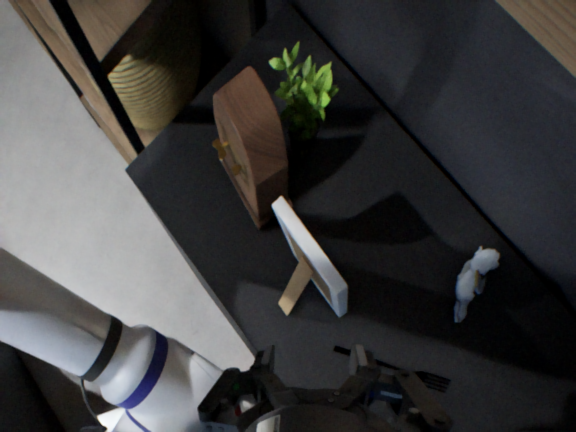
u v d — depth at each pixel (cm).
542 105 37.3
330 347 57.5
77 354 46.4
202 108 62.5
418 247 53.3
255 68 59.6
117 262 156.4
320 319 57.8
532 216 45.9
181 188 64.1
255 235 60.4
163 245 149.8
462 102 44.5
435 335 53.1
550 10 30.6
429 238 52.9
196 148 63.0
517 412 50.4
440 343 52.9
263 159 46.6
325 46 56.3
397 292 54.4
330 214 56.8
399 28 45.6
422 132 52.6
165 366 52.0
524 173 43.4
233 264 61.7
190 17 74.1
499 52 37.7
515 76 37.8
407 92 50.6
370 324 55.6
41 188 167.0
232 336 142.2
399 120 55.0
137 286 153.9
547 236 45.9
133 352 50.0
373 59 52.1
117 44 58.6
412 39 45.0
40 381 170.7
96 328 46.6
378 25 47.9
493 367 51.0
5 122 171.9
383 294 54.9
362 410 17.2
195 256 63.7
